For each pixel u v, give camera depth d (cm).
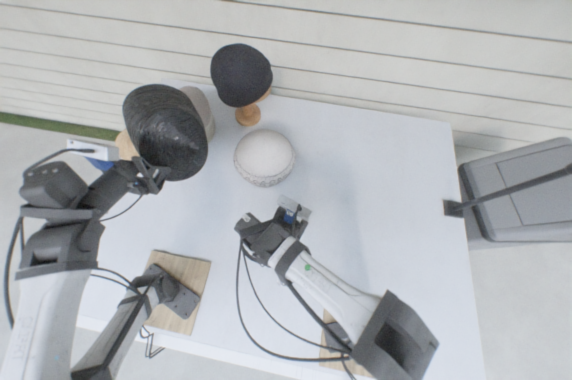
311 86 99.8
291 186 79.1
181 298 63.5
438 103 95.9
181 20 82.2
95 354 36.1
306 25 75.8
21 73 129.4
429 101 95.8
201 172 80.9
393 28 71.8
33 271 29.6
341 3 68.0
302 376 58.6
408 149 85.4
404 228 73.7
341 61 85.8
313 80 96.5
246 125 88.1
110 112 152.0
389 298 26.3
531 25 64.5
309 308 36.5
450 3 63.2
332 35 77.3
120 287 66.1
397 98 97.4
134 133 47.5
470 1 61.9
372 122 90.2
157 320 62.2
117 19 86.5
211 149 84.6
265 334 61.9
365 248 71.1
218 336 61.6
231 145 85.4
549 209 73.1
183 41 90.2
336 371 58.8
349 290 29.2
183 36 88.1
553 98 84.2
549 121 94.2
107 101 140.2
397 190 78.9
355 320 26.6
